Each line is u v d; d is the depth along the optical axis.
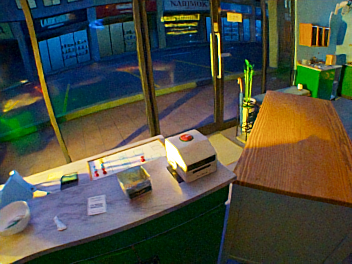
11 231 0.394
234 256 1.030
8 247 0.388
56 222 0.466
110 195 0.582
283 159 0.811
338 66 3.272
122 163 0.956
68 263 0.473
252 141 0.968
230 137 2.760
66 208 0.526
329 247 0.661
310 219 0.656
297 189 0.640
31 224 0.454
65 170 0.932
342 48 3.841
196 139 0.637
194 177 0.608
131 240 0.552
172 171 0.664
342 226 0.589
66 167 0.955
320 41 3.116
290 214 0.695
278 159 0.816
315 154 0.803
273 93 1.597
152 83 2.172
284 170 0.747
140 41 1.906
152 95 2.228
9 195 0.590
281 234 0.765
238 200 0.798
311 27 2.716
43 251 0.386
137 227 0.540
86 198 0.569
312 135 0.952
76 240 0.425
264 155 0.855
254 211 0.790
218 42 2.284
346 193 0.559
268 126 1.090
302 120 1.119
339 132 0.940
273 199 0.707
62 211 0.514
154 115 2.338
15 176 0.637
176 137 0.659
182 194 0.571
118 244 0.534
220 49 2.385
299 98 1.466
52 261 0.441
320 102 1.371
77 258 0.481
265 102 1.421
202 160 0.594
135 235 0.551
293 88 3.203
